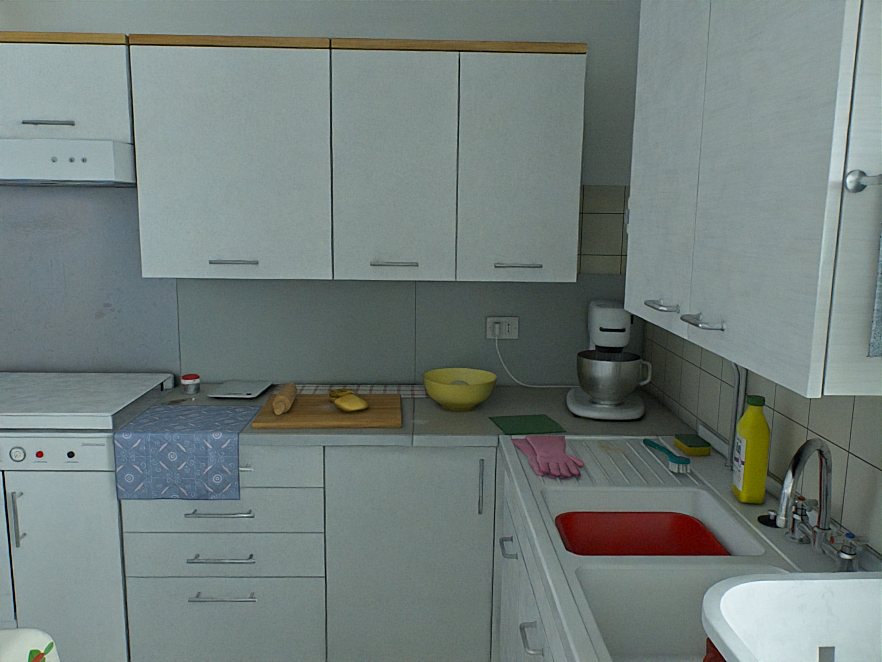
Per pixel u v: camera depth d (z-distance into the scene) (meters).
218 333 2.620
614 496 1.708
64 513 2.123
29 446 2.087
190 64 2.161
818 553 1.344
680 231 1.330
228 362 2.638
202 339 2.622
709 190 1.198
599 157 2.562
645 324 2.653
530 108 2.207
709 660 1.294
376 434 2.074
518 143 2.223
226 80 2.171
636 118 1.611
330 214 2.243
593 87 2.523
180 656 2.199
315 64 2.170
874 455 1.310
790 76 0.937
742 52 1.079
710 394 2.053
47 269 2.569
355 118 2.199
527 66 2.187
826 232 0.857
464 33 2.483
